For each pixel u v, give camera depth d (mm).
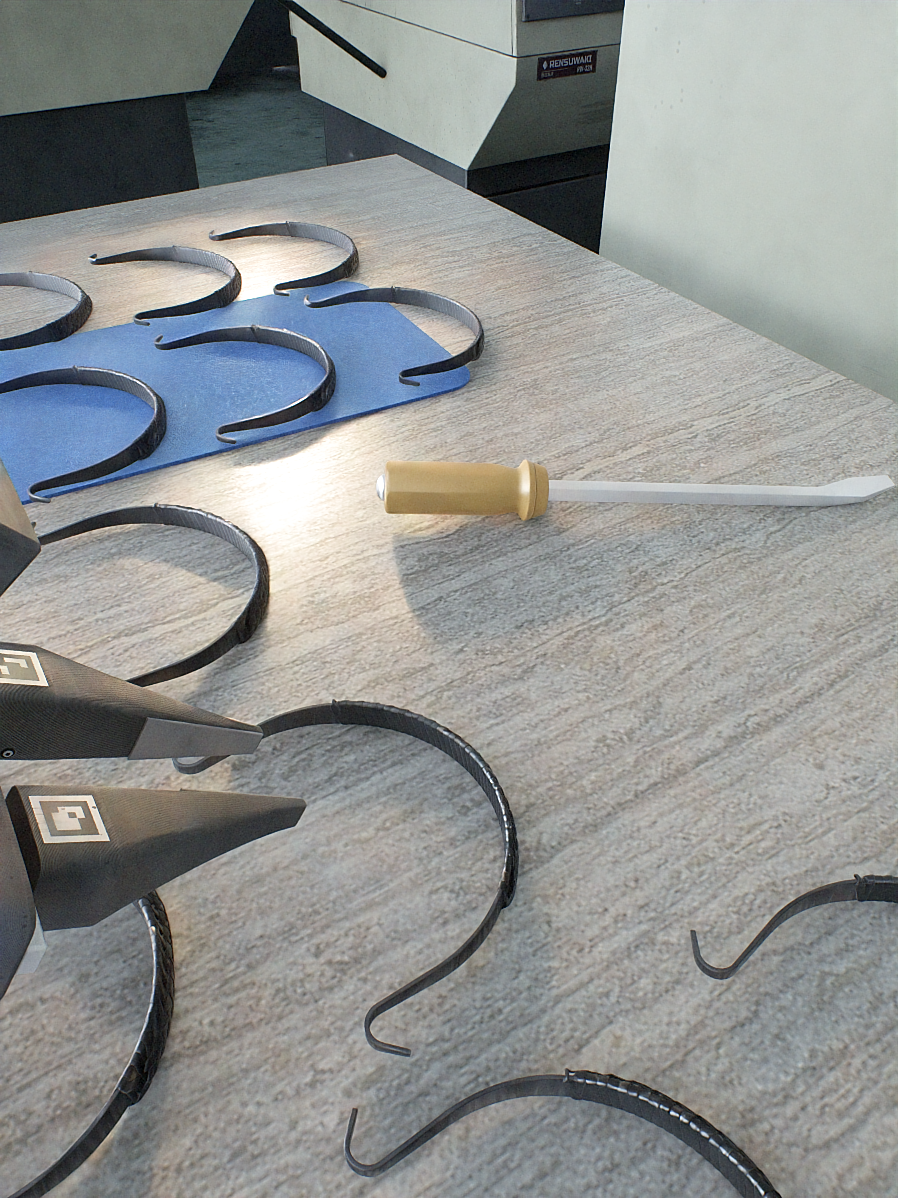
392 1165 303
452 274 866
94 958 361
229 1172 306
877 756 440
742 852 399
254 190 1036
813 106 798
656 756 438
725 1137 307
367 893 383
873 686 474
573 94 1753
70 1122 317
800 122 813
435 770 431
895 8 715
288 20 4763
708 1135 302
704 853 399
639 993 352
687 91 901
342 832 405
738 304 938
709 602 521
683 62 894
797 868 394
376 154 2170
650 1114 314
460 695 466
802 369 731
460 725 451
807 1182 305
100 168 2295
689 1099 324
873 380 839
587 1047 337
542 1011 347
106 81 2176
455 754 431
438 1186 303
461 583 532
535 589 528
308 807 415
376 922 373
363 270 870
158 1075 328
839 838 405
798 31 786
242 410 669
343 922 373
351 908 378
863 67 751
